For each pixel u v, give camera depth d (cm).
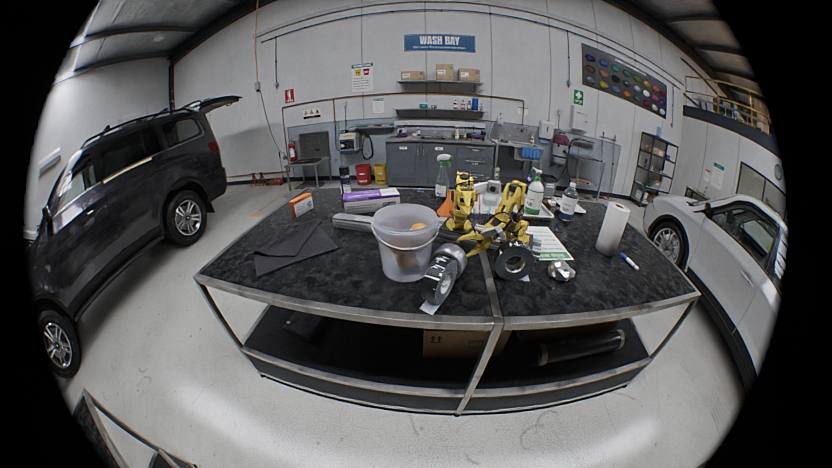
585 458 54.5
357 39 346.4
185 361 103.3
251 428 78.9
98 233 91.0
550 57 310.5
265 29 333.1
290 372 97.0
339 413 98.5
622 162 369.9
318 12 313.5
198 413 73.6
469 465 70.8
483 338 91.7
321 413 97.1
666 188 359.5
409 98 394.4
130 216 140.1
